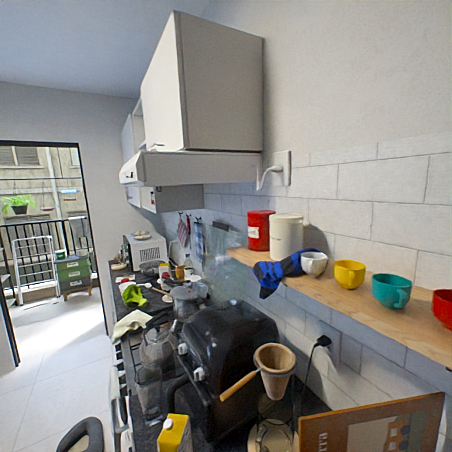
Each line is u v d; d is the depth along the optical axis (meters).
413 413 0.466
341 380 0.712
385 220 0.542
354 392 0.677
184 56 0.710
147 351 0.962
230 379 0.656
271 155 0.873
